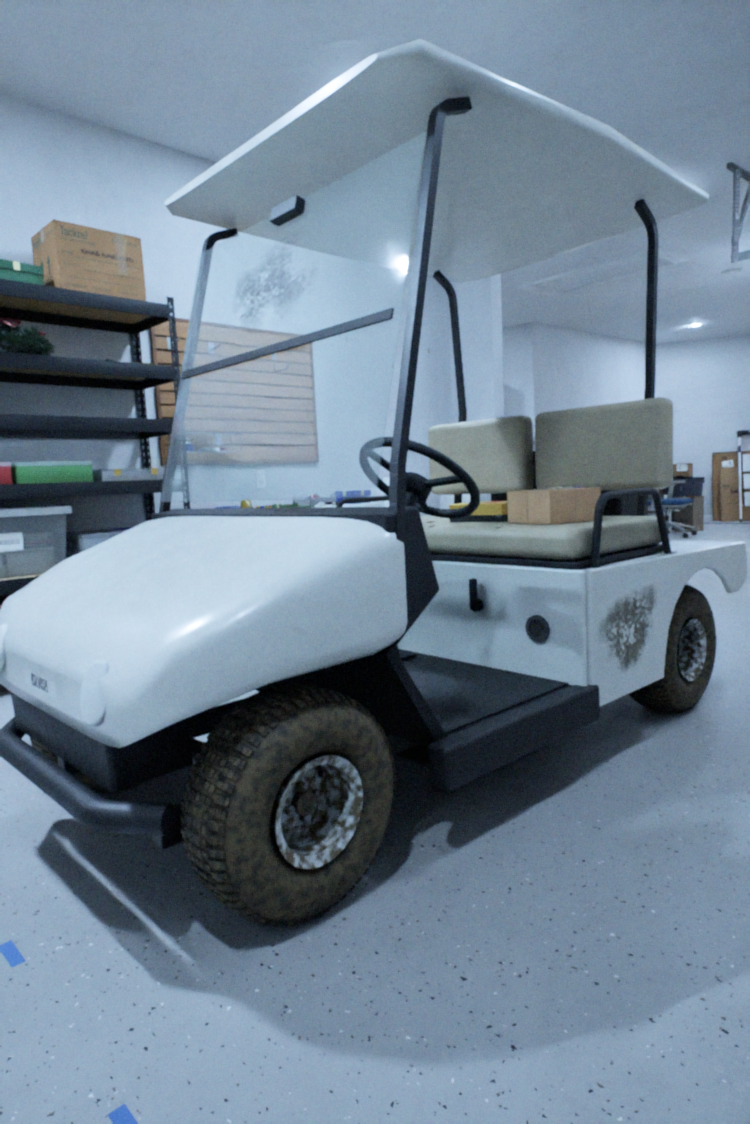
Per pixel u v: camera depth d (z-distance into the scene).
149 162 4.010
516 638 2.151
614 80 3.641
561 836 1.719
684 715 2.515
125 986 1.284
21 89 3.485
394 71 1.546
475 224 2.467
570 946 1.327
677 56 3.476
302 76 3.451
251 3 2.939
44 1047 1.160
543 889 1.507
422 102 1.671
